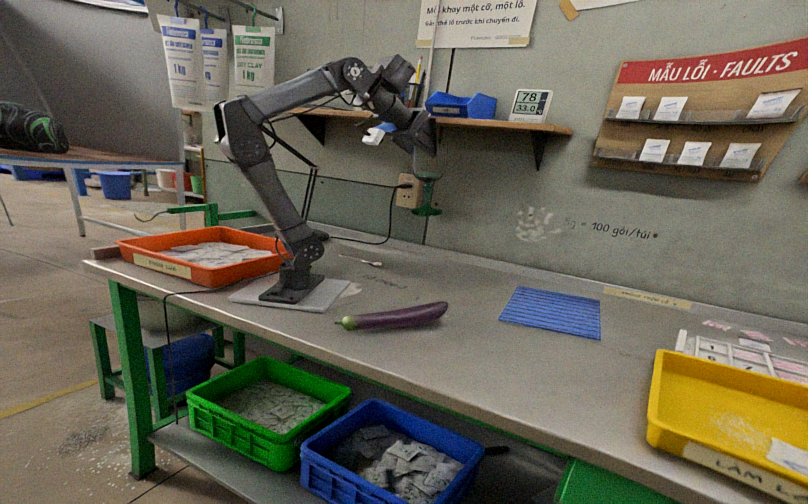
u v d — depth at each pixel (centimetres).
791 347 91.3
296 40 139.6
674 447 53.4
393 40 124.1
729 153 93.3
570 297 108.4
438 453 120.7
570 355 78.1
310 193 141.6
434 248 135.8
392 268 120.1
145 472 132.1
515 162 117.7
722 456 51.1
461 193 127.8
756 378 68.6
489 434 140.9
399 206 139.4
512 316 92.8
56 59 307.7
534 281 120.1
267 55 133.1
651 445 55.2
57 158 233.3
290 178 158.1
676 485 50.4
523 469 126.7
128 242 106.6
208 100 154.2
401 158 134.0
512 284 115.7
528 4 105.1
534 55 107.7
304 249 88.8
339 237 150.0
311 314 85.5
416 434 125.3
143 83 279.7
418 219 137.4
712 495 49.4
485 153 120.9
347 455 114.9
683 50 94.4
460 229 131.4
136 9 258.3
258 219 172.6
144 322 146.7
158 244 113.3
